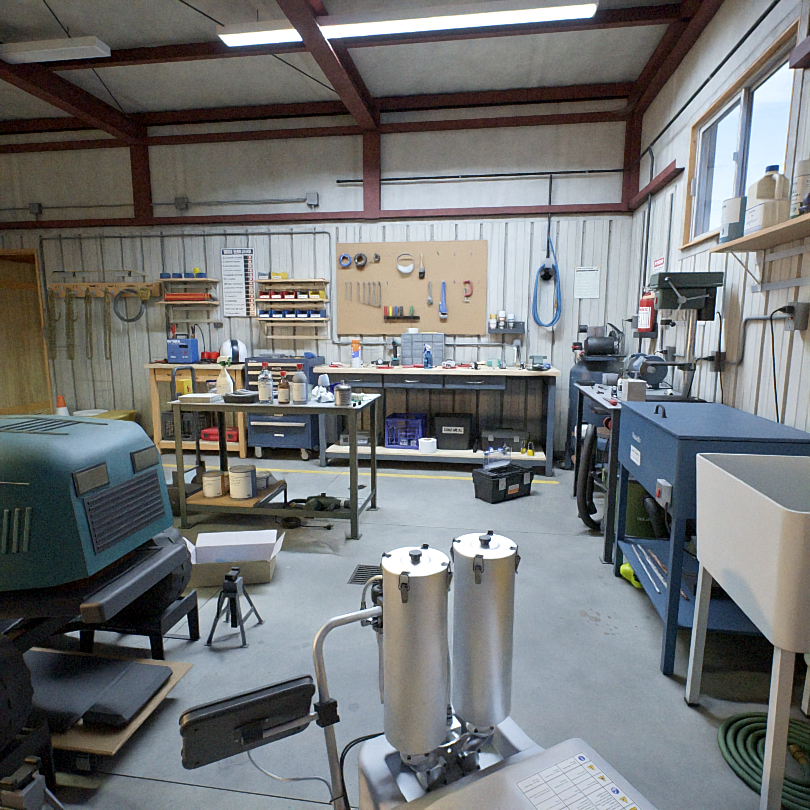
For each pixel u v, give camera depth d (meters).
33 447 1.356
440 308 4.953
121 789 1.447
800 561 1.161
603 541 3.132
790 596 1.184
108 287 5.444
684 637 2.163
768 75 2.510
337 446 4.896
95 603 1.390
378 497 3.933
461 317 4.976
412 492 4.054
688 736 1.639
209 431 5.203
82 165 5.341
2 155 5.455
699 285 2.667
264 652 2.057
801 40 2.108
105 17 3.512
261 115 4.940
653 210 4.044
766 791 1.271
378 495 3.980
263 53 3.797
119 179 5.304
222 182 5.157
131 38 3.799
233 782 1.470
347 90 3.986
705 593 1.690
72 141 5.247
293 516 3.535
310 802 1.408
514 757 1.313
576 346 4.513
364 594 1.398
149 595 1.928
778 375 2.227
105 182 5.332
